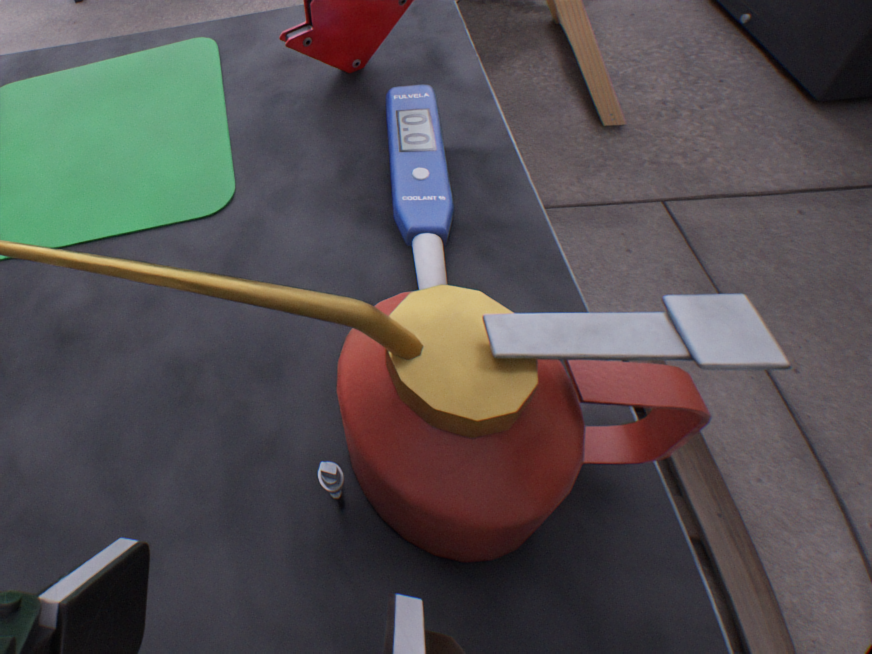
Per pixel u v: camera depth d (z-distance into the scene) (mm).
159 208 400
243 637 230
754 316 154
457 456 177
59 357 339
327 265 335
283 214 370
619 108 1416
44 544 272
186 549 255
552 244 311
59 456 298
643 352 157
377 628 222
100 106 508
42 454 301
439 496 180
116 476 284
